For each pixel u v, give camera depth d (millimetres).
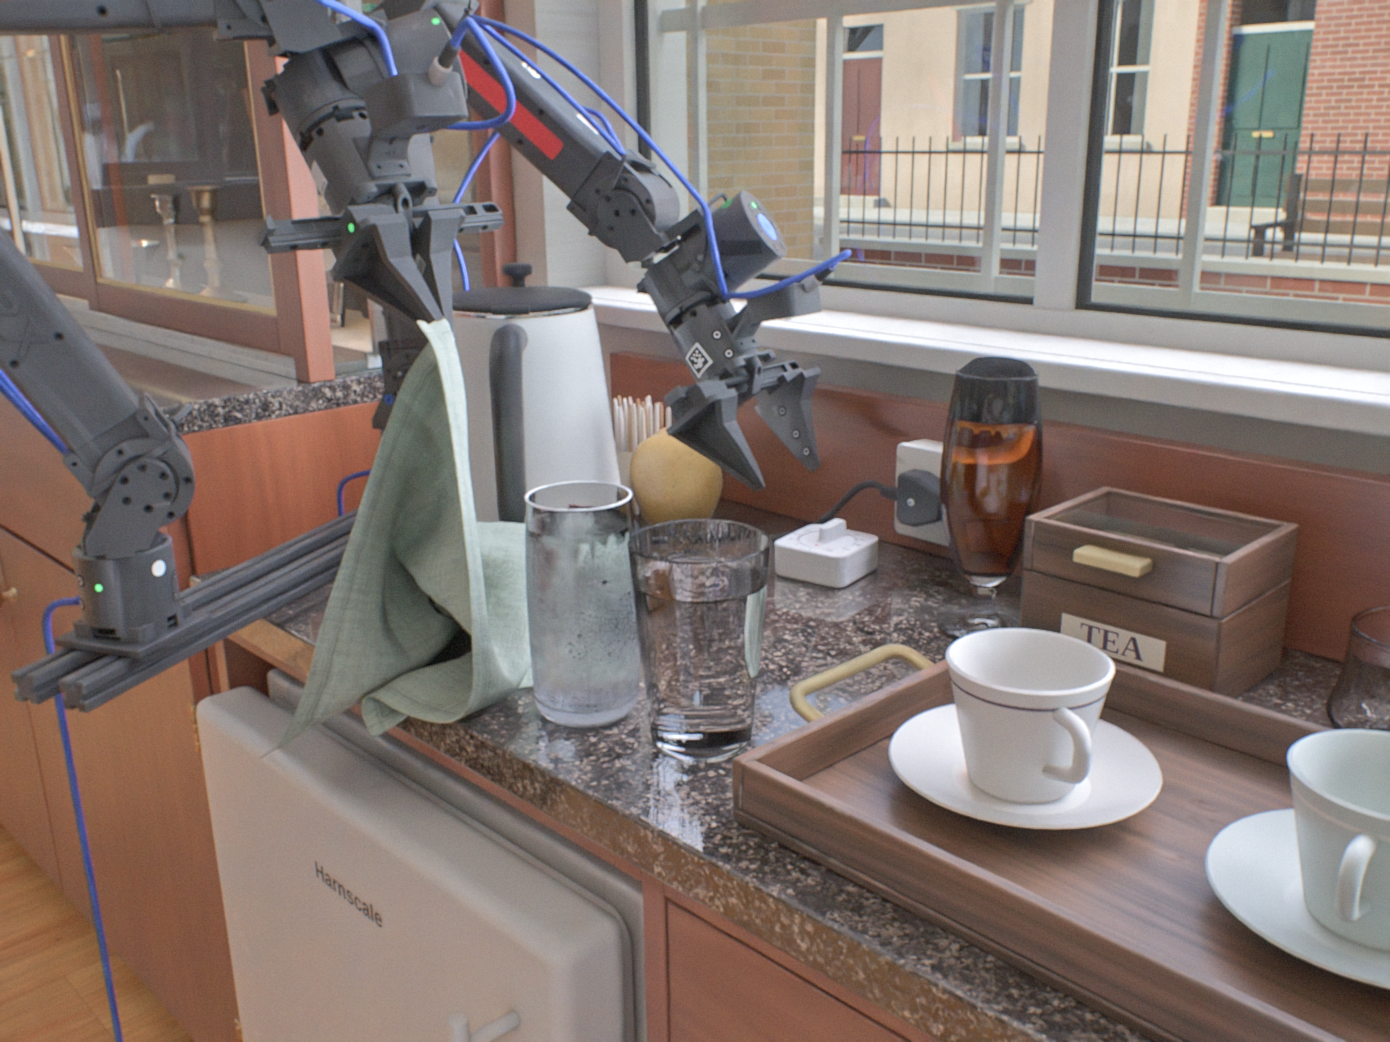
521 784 728
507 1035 744
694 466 1101
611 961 713
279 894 955
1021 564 995
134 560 815
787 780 621
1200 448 879
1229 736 702
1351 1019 491
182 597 926
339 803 849
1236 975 517
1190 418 914
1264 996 504
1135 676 737
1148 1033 491
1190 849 608
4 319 753
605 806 673
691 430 1009
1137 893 573
